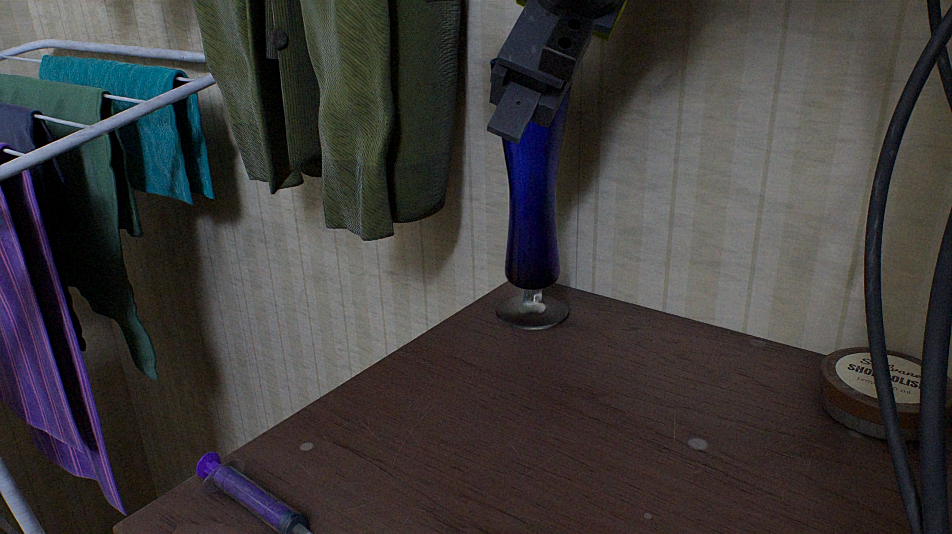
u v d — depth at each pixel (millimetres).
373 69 515
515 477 419
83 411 806
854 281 506
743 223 539
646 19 531
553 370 524
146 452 1413
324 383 952
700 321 589
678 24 518
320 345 928
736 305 565
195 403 1206
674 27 521
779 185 514
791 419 461
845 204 492
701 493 402
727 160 531
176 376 1215
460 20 629
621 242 608
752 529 377
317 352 937
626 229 601
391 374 526
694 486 408
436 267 752
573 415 473
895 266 487
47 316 783
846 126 475
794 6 470
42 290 765
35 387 812
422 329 798
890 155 253
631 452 437
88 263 905
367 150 543
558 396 493
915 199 466
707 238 561
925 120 448
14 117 763
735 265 554
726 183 537
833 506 390
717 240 556
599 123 583
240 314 1021
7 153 692
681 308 595
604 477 417
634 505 395
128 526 393
